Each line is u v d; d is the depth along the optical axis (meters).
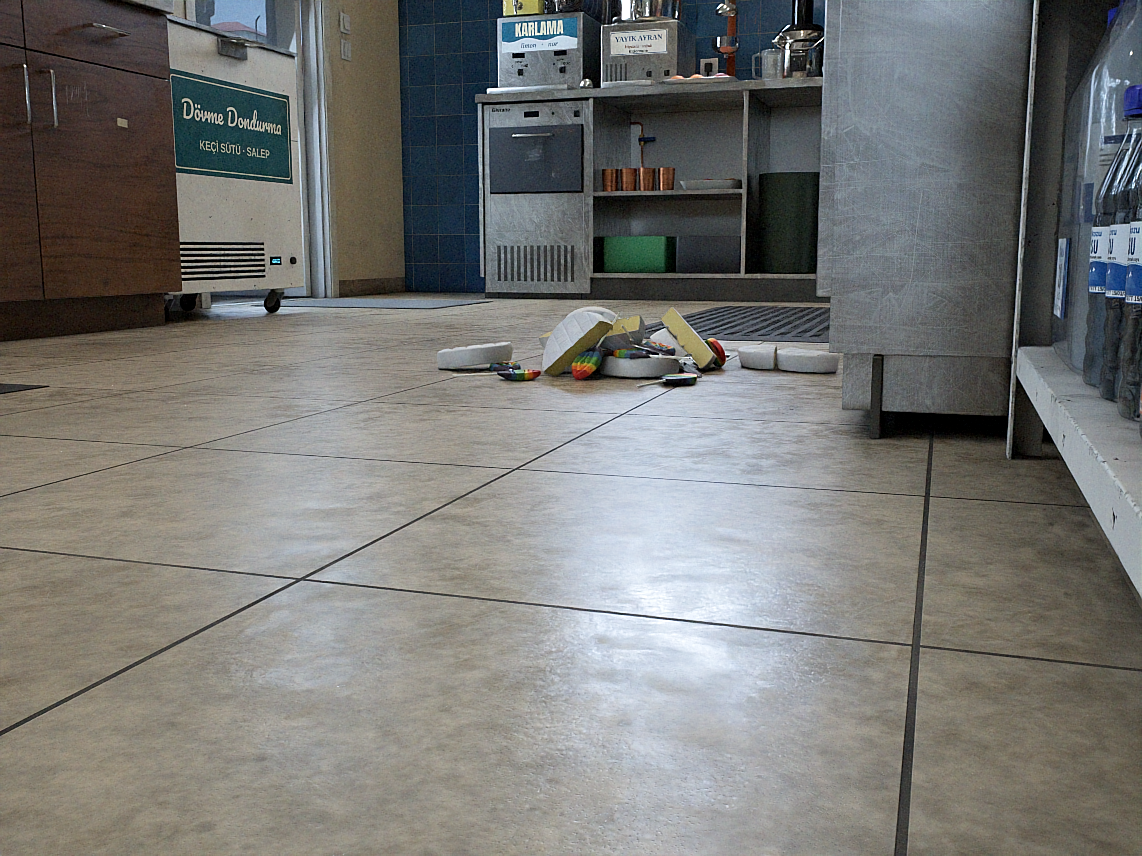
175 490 1.027
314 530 0.879
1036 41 1.101
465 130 5.591
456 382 1.857
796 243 4.629
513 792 0.454
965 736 0.506
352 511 0.943
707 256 4.725
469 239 5.671
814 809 0.440
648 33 4.787
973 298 1.240
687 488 1.030
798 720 0.523
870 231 1.265
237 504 0.970
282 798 0.450
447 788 0.458
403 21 5.614
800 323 3.158
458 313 3.868
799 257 4.640
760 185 4.706
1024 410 1.185
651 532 0.871
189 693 0.557
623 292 4.859
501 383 1.842
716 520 0.909
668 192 4.683
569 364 1.937
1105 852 0.409
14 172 2.633
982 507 0.952
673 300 4.792
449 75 5.576
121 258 2.987
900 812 0.438
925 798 0.449
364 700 0.547
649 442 1.276
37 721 0.525
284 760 0.483
